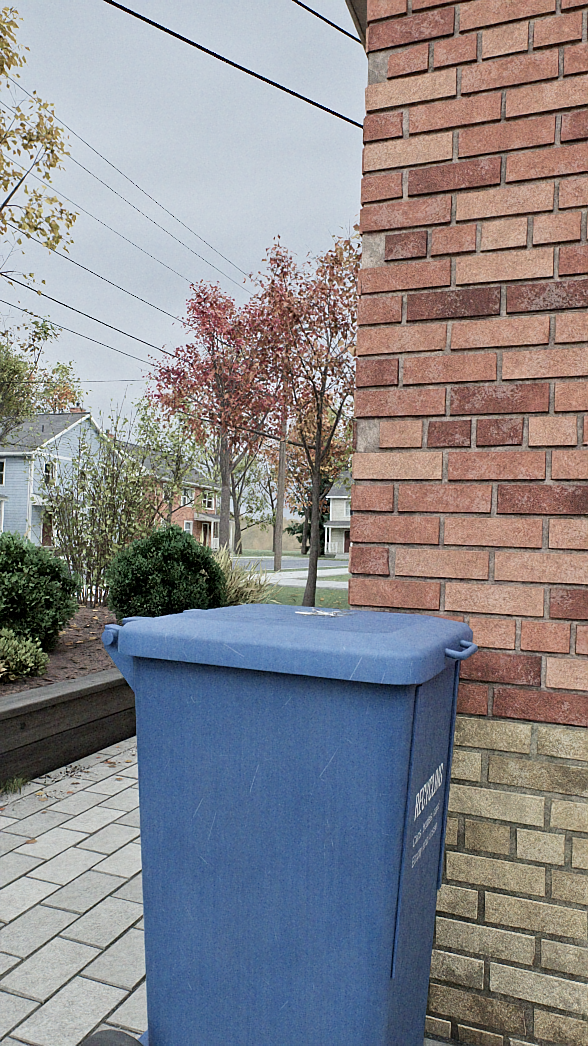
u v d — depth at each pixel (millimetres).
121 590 6266
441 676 1319
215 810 1214
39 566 4858
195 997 1235
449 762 1435
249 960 1192
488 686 1604
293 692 1153
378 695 1097
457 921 1604
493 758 1588
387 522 1693
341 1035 1129
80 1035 1559
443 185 1678
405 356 1701
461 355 1649
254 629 1204
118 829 2668
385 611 1691
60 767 3400
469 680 1620
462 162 1665
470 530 1626
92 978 1765
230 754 1201
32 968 1793
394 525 1687
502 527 1602
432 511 1658
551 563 1563
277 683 1164
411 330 1692
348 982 1123
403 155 1715
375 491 1706
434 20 1702
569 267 1574
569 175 1589
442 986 1610
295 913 1158
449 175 1674
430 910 1395
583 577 1539
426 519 1662
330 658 1102
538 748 1559
